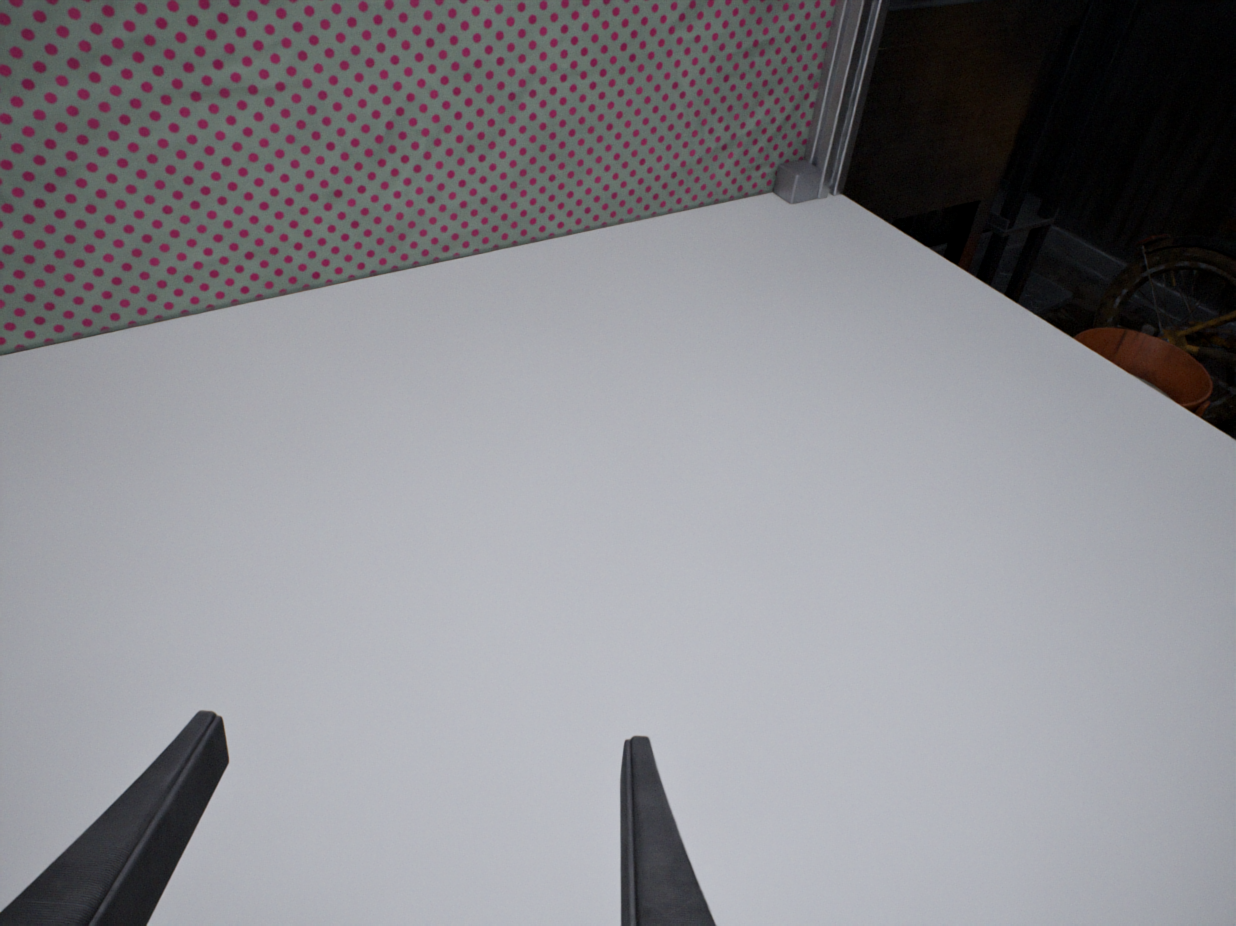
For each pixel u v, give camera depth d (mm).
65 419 668
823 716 518
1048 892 449
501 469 659
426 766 478
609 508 635
